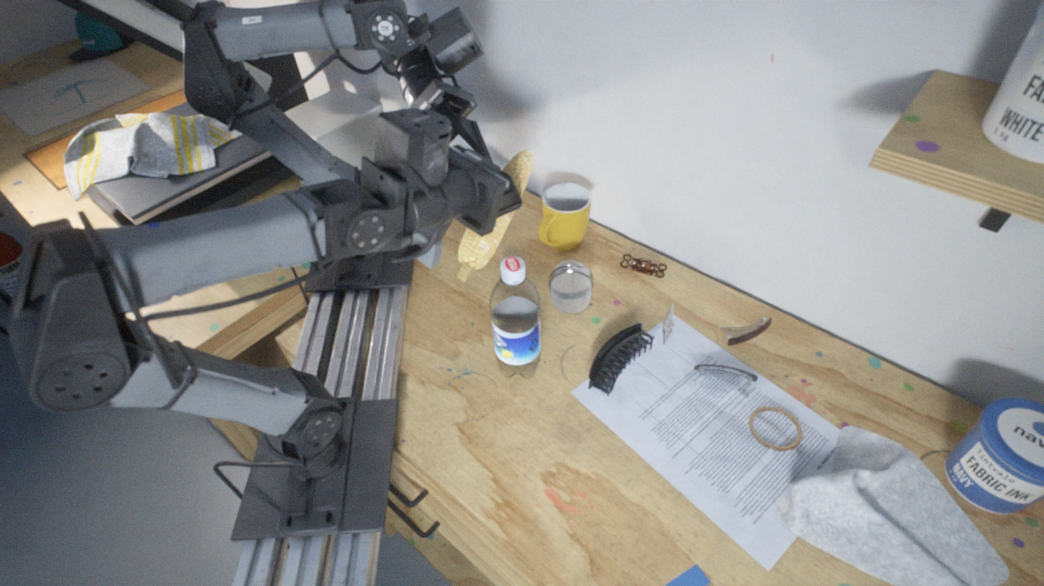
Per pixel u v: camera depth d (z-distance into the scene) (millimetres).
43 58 2028
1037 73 465
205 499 1711
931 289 768
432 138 542
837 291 866
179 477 1765
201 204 1280
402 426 825
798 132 765
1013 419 663
